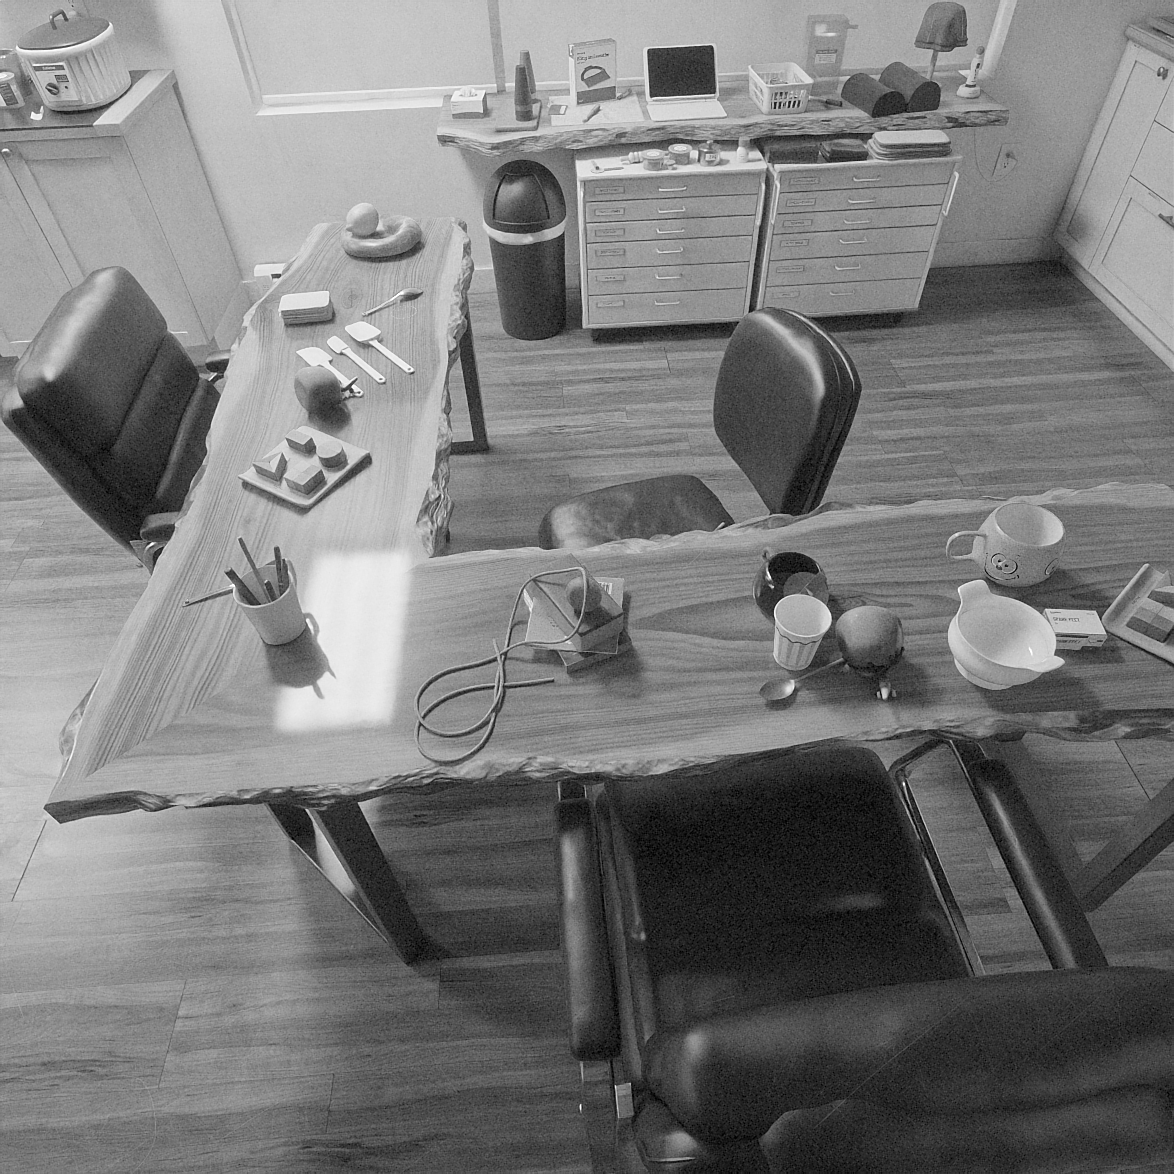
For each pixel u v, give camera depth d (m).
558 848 1.089
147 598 1.312
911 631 1.226
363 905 1.675
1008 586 1.264
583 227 2.870
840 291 3.152
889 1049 0.664
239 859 1.802
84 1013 1.592
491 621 1.260
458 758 1.088
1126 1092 0.653
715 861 1.237
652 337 3.291
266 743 1.117
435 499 1.474
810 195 2.871
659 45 3.019
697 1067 0.664
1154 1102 0.652
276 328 1.899
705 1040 0.679
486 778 1.081
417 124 3.082
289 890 1.751
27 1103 1.488
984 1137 0.638
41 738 2.034
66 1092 1.499
